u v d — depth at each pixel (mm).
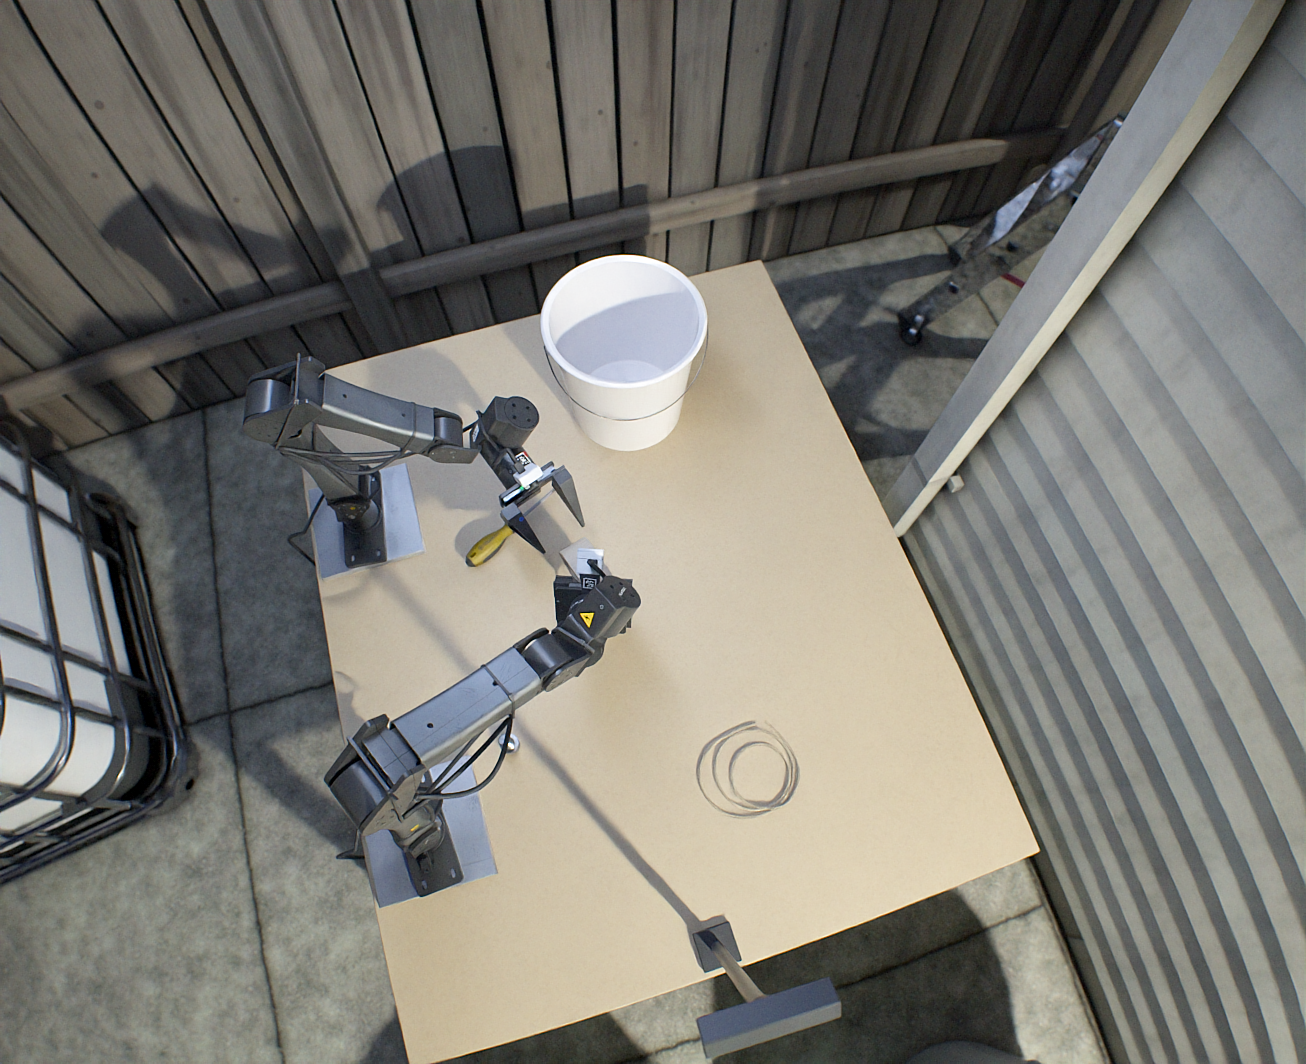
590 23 1663
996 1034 1704
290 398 986
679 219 2266
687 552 1353
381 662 1277
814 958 1785
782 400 1478
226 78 1500
